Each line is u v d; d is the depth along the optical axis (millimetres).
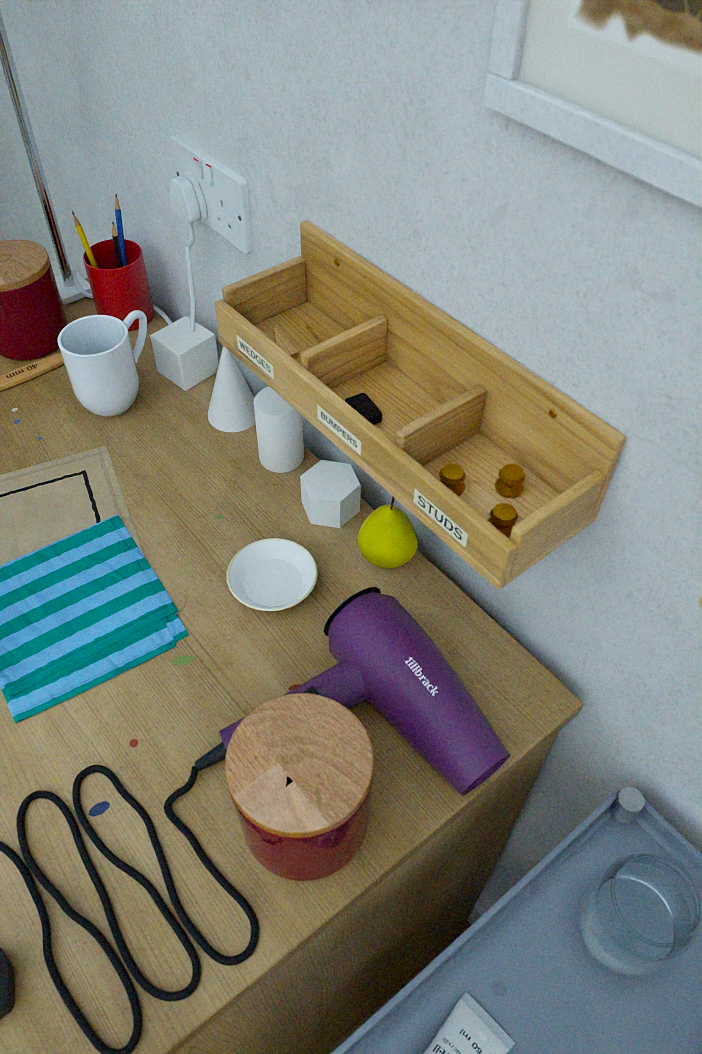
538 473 663
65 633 791
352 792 570
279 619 811
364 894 654
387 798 691
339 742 594
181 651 785
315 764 583
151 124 939
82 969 600
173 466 950
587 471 614
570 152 499
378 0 563
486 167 561
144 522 893
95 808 682
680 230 465
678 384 520
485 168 562
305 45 650
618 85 443
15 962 602
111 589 826
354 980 987
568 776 894
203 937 612
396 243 683
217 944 613
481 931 683
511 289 600
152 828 666
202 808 684
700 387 507
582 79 459
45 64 1109
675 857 726
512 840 1112
